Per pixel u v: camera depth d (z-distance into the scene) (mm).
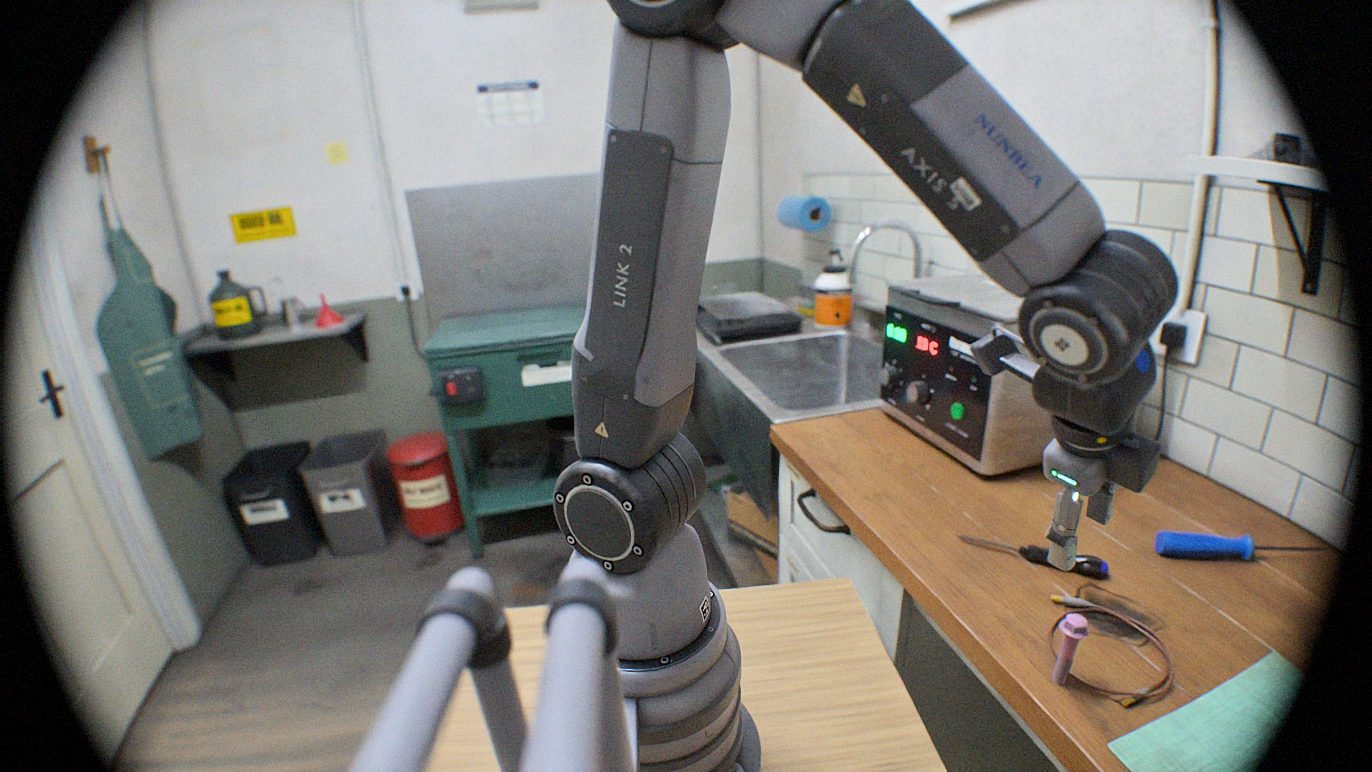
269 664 1826
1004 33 1156
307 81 2108
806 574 1175
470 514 2298
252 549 2454
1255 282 754
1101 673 557
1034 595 679
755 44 290
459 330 2267
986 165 256
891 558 793
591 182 2489
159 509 1861
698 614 481
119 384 1726
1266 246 727
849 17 260
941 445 1023
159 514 1857
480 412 2162
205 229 2190
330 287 2388
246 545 2410
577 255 2578
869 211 1796
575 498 437
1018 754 1052
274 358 2425
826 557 1084
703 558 510
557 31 2261
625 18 304
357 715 1634
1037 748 1064
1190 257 839
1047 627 628
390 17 2103
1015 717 628
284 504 2280
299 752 1505
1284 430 737
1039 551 728
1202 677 527
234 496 2212
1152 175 902
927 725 939
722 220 2676
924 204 294
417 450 2396
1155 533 762
